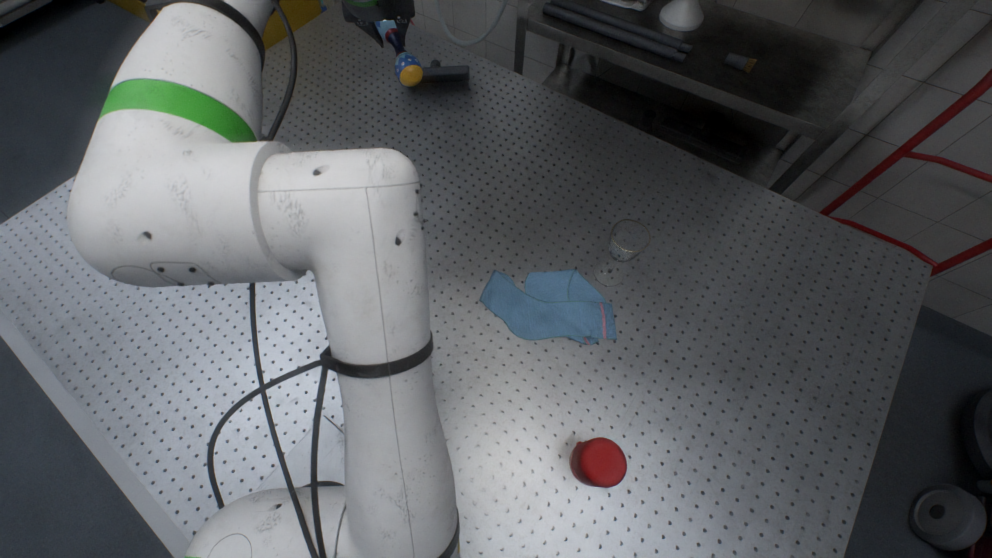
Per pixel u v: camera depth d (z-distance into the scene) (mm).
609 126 1072
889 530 1324
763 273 864
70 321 856
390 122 1101
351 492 412
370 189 314
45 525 1395
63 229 966
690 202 953
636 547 649
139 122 326
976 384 1525
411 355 370
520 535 661
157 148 321
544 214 949
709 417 735
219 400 773
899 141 1208
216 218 303
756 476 690
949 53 1013
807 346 790
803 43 1093
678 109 1497
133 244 309
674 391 758
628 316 828
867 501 1363
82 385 793
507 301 846
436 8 1727
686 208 946
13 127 2303
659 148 1032
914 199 1301
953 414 1479
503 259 897
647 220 934
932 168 1211
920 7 983
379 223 320
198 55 368
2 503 1430
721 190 967
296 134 1089
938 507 1304
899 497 1365
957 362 1564
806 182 1458
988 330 1481
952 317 1523
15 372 1646
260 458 724
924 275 852
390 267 334
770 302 834
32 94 2429
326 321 360
